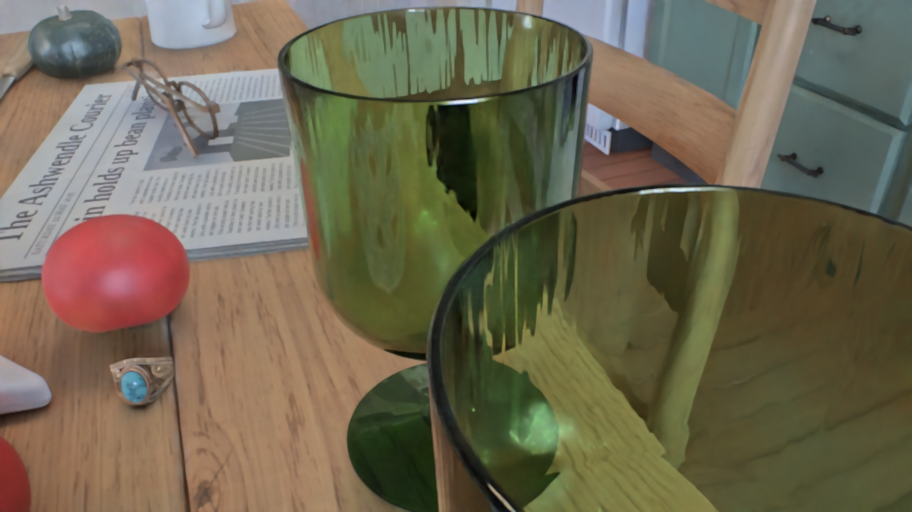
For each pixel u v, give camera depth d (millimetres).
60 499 237
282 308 324
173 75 603
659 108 604
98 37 581
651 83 606
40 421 268
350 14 2456
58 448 256
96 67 590
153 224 301
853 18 1339
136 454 253
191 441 258
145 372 268
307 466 248
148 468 248
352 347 301
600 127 2106
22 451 255
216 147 460
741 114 492
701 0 1732
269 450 254
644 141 2206
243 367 291
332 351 299
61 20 582
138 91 518
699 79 1805
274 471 246
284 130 480
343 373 287
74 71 582
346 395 277
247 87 554
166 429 263
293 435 260
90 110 523
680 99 573
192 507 235
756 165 500
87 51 576
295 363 293
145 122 500
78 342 307
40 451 255
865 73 1342
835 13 1374
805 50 1463
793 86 1521
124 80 596
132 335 310
